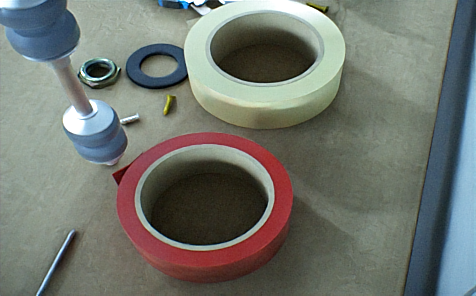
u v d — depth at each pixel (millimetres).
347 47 564
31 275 445
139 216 421
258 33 553
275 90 481
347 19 583
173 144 454
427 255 534
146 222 419
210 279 431
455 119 582
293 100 479
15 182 488
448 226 475
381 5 593
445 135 618
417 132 511
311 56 545
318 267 446
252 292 436
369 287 437
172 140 456
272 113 491
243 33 548
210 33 515
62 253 451
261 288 438
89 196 481
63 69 373
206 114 523
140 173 441
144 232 415
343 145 504
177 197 479
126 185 435
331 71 491
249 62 555
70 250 456
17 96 536
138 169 442
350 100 530
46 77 548
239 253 406
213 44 522
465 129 514
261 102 475
